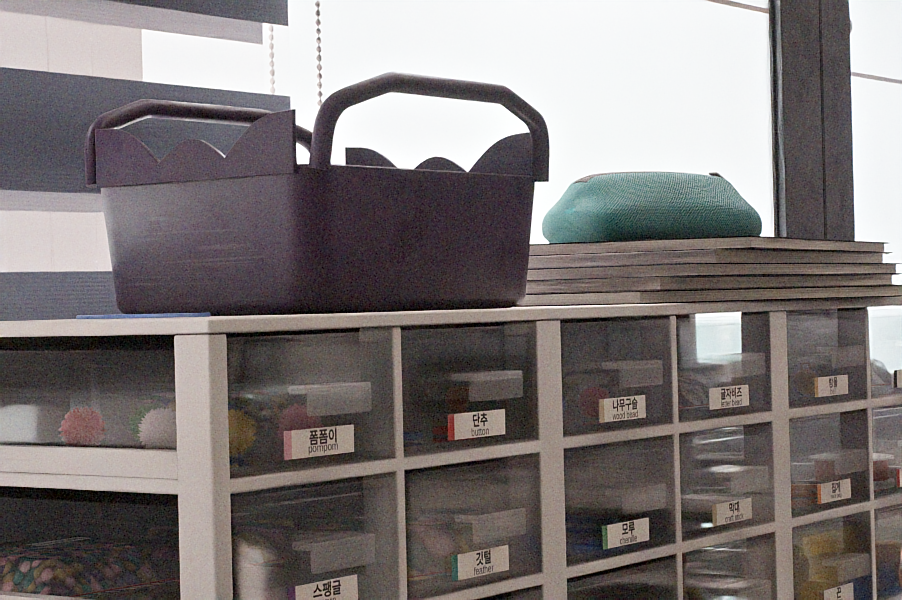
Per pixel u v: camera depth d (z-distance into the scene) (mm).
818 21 2246
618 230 1322
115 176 1079
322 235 1013
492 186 1125
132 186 1075
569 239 1347
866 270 1418
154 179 1062
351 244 1029
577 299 1240
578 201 1343
